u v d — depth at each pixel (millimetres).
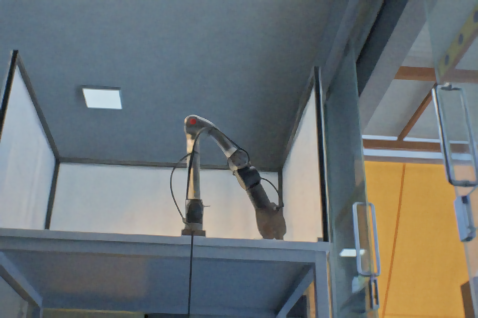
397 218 6937
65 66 4615
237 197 3216
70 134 5601
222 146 2297
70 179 3215
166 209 3167
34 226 2893
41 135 2930
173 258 2072
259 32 4175
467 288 5813
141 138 5630
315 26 4100
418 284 7161
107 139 5668
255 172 2232
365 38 3789
